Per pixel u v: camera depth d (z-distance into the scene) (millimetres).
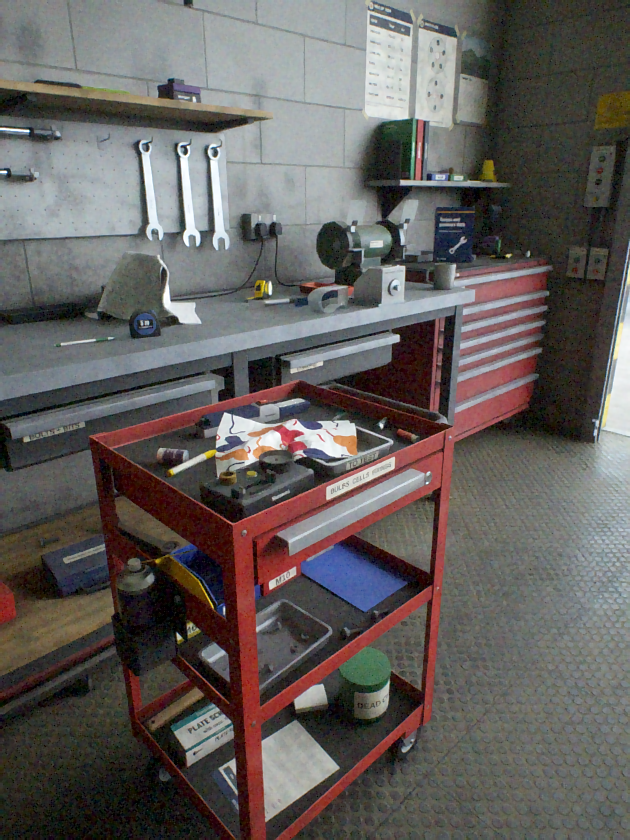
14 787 1315
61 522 1950
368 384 2827
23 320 1654
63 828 1229
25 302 1768
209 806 1106
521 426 3388
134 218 1916
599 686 1581
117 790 1308
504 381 3012
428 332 2503
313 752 1212
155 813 1258
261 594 1200
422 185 2597
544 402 3372
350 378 2770
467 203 3143
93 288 1900
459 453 3032
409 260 2731
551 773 1342
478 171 3197
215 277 2208
